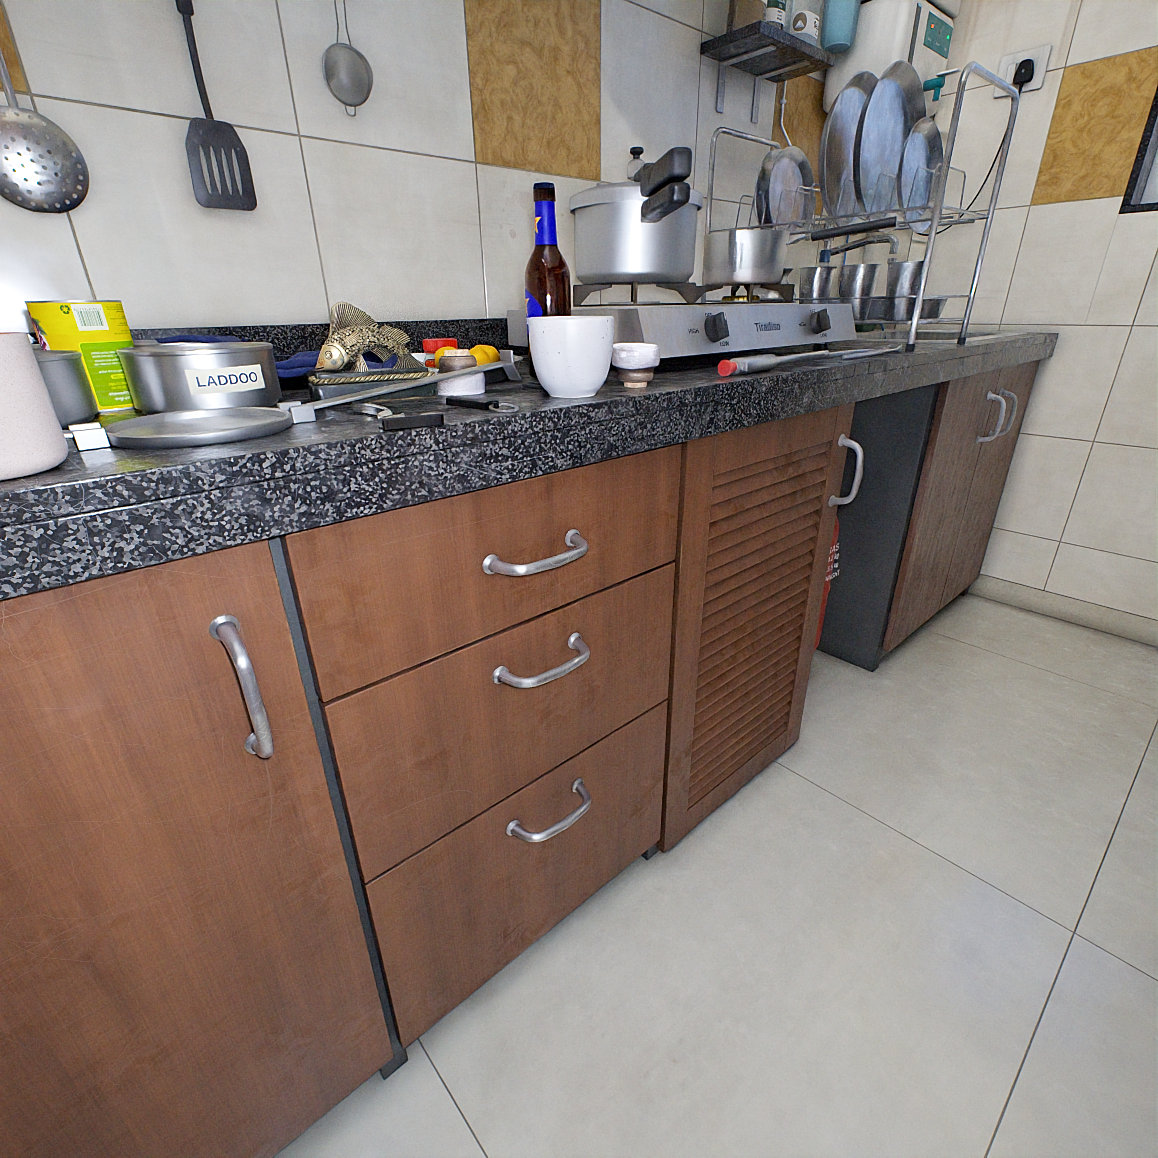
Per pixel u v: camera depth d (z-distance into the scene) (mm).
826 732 1392
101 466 388
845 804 1192
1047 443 1763
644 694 875
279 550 491
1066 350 1673
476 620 625
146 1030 517
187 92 777
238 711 488
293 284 921
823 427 993
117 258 780
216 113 802
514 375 672
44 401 369
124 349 584
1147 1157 697
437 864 694
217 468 404
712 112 1373
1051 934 942
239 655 440
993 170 1680
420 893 690
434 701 620
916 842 1108
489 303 1147
